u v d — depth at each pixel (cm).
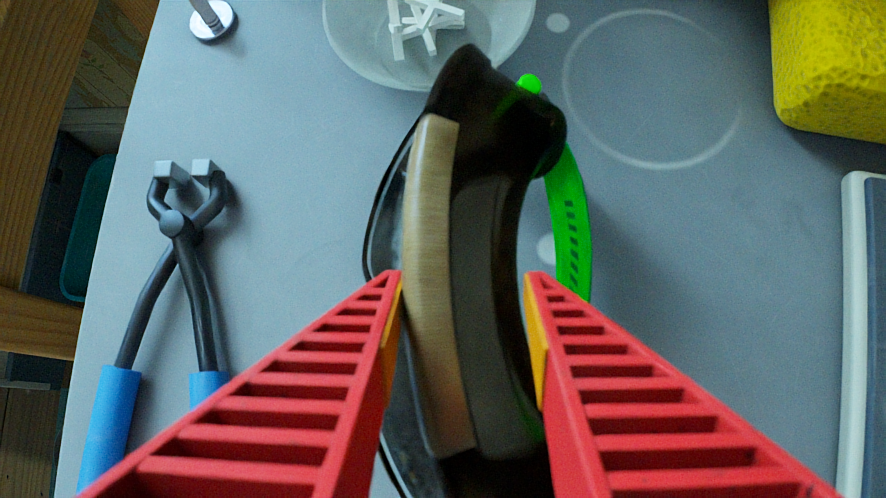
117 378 22.5
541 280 16.0
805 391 21.6
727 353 22.3
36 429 102.5
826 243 23.0
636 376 11.4
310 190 25.5
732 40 25.8
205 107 27.2
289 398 10.9
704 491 7.9
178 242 23.7
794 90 22.1
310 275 24.5
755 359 22.1
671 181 24.3
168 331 24.4
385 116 26.2
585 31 26.5
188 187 26.1
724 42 25.8
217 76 27.6
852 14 20.1
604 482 8.0
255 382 10.8
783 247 23.1
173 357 24.1
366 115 26.3
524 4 27.1
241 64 27.6
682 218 23.8
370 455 11.0
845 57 19.7
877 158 23.7
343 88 26.7
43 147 42.6
